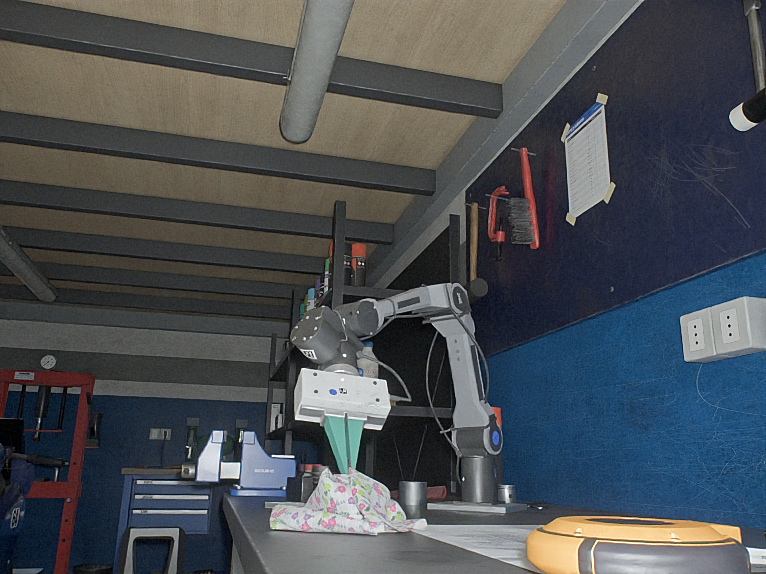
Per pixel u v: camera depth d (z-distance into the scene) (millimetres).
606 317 1418
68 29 1627
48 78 1945
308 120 1790
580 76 1582
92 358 4820
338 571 473
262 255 3463
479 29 1686
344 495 758
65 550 4175
